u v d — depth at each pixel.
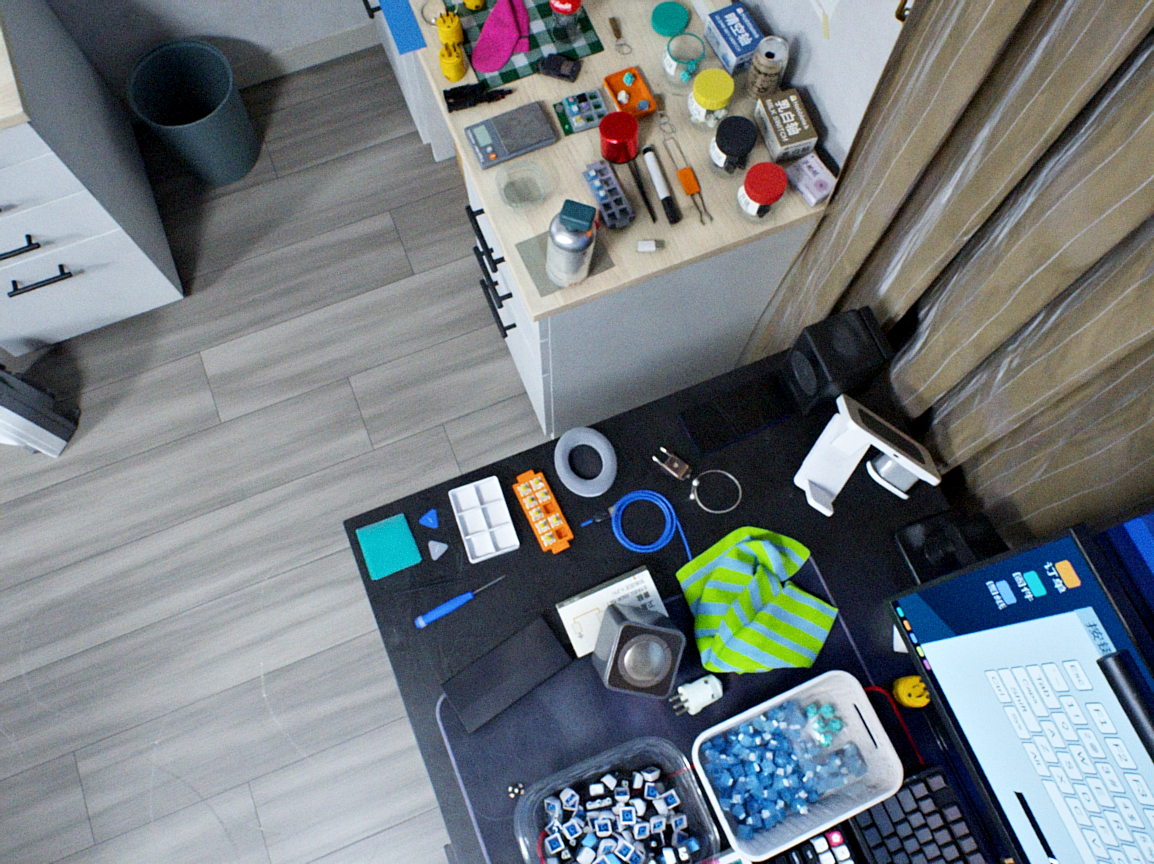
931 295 1.328
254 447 2.102
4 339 2.056
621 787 1.170
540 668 1.218
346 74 2.409
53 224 1.786
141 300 2.122
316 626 1.981
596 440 1.316
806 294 1.601
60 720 1.921
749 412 1.340
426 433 2.113
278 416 2.124
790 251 1.595
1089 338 0.949
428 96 2.094
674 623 1.254
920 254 1.163
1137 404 0.956
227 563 2.021
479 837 1.172
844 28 1.342
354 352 2.173
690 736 1.210
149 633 1.975
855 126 1.411
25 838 1.853
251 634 1.975
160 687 1.942
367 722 1.921
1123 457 0.978
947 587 0.906
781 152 1.445
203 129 2.084
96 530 2.043
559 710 1.219
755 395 1.348
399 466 2.089
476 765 1.198
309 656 1.962
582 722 1.215
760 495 1.311
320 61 2.413
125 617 1.985
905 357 1.338
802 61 1.491
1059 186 0.922
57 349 2.173
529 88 1.519
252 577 2.012
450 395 2.141
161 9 2.101
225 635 1.974
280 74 2.401
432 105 2.128
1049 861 0.911
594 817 1.164
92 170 1.816
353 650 1.966
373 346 2.177
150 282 2.073
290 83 2.401
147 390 2.143
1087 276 1.002
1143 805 0.720
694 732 1.211
